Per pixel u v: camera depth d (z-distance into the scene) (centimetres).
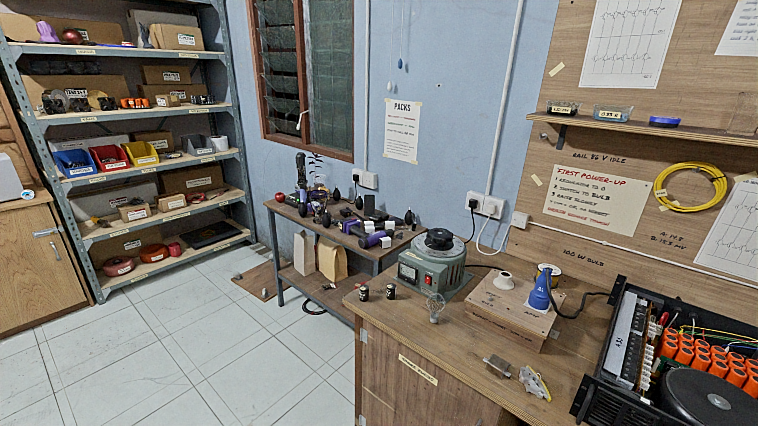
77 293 226.0
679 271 116.2
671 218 113.3
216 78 286.6
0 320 200.5
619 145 116.7
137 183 266.8
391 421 133.7
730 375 86.6
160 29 223.2
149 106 233.6
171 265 269.1
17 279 201.0
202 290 257.1
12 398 172.4
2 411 166.0
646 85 107.4
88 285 258.4
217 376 188.0
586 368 97.8
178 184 284.3
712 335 94.4
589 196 127.1
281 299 240.5
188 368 192.3
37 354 197.9
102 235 227.7
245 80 258.8
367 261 227.9
